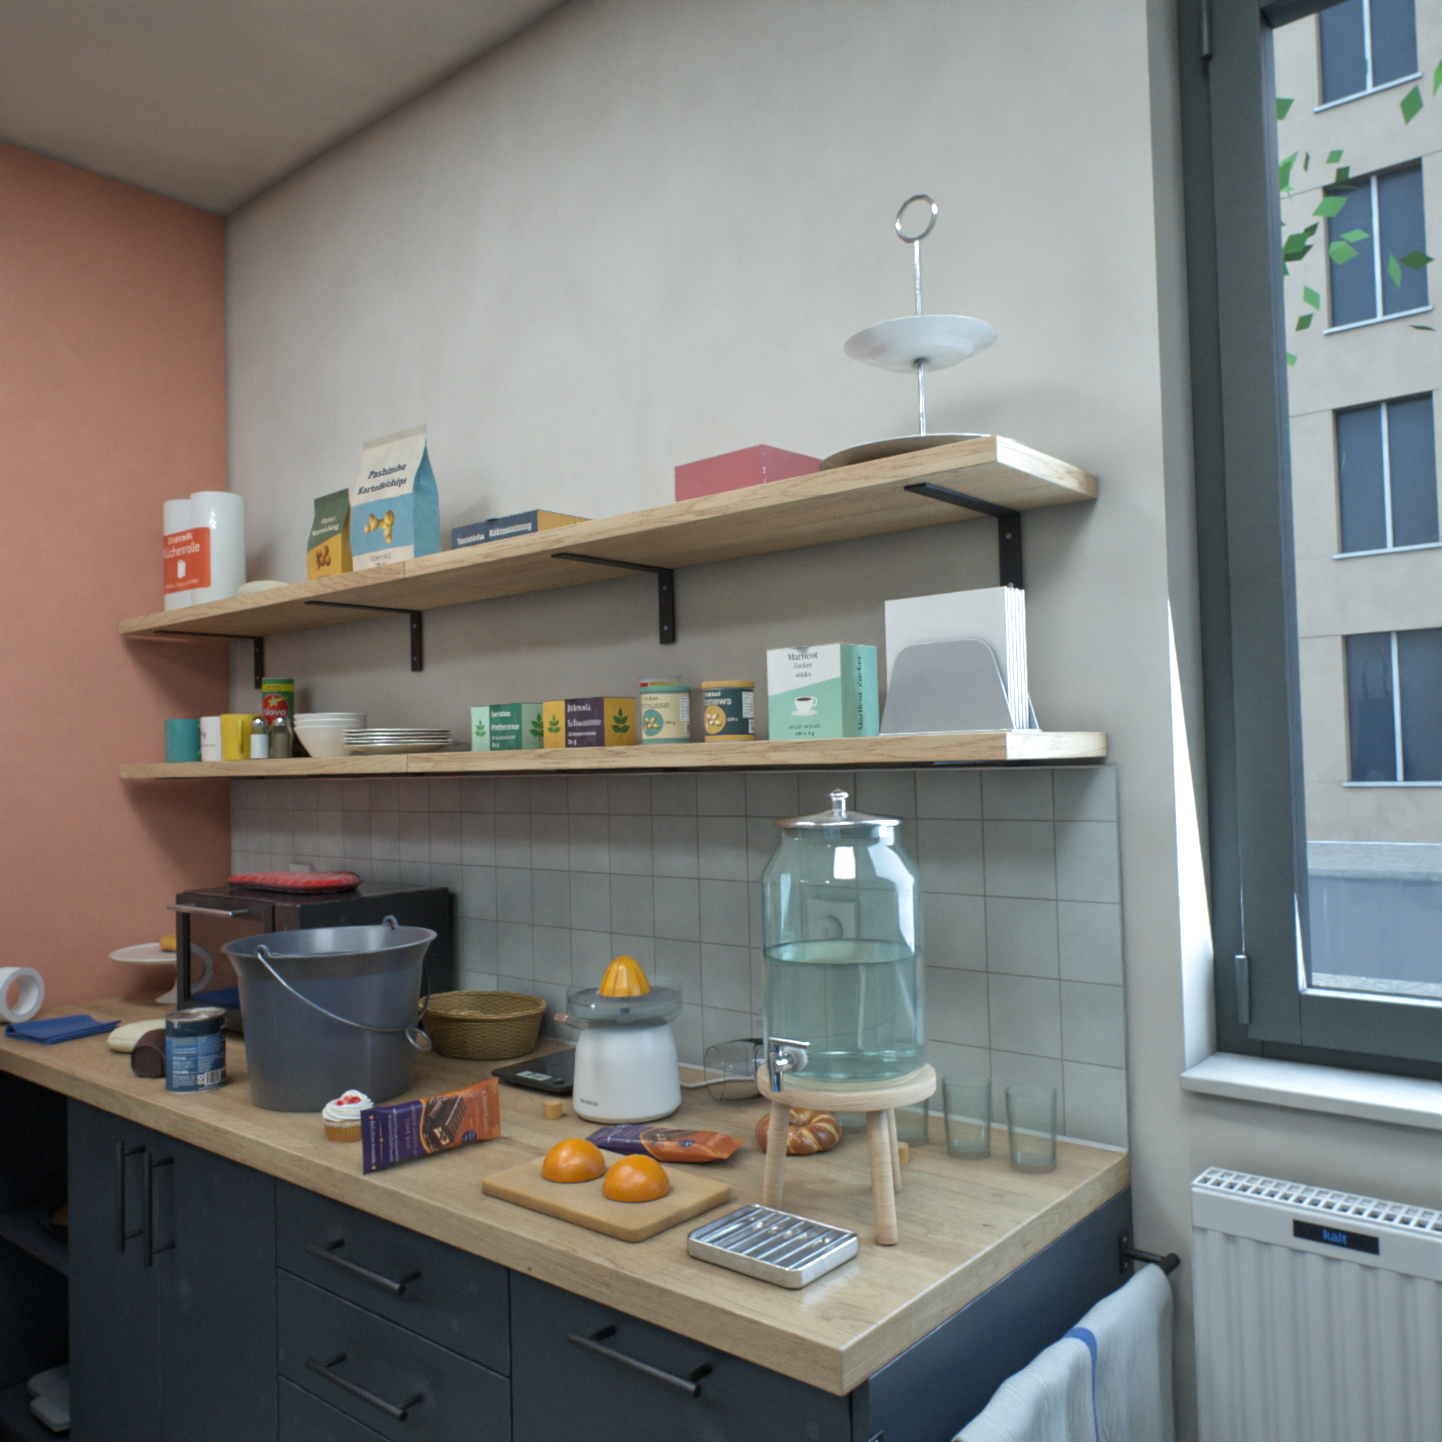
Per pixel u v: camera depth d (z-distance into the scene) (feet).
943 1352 3.651
